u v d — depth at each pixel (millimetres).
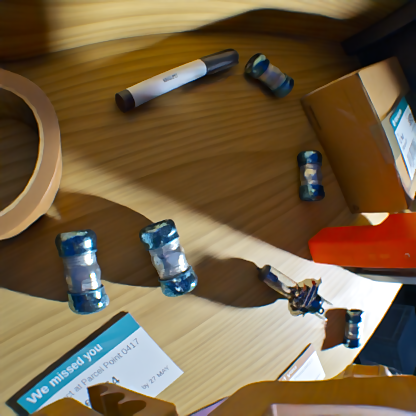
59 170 145
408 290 2408
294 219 281
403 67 400
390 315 1740
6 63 146
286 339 261
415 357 1681
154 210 202
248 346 234
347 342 301
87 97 180
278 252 264
